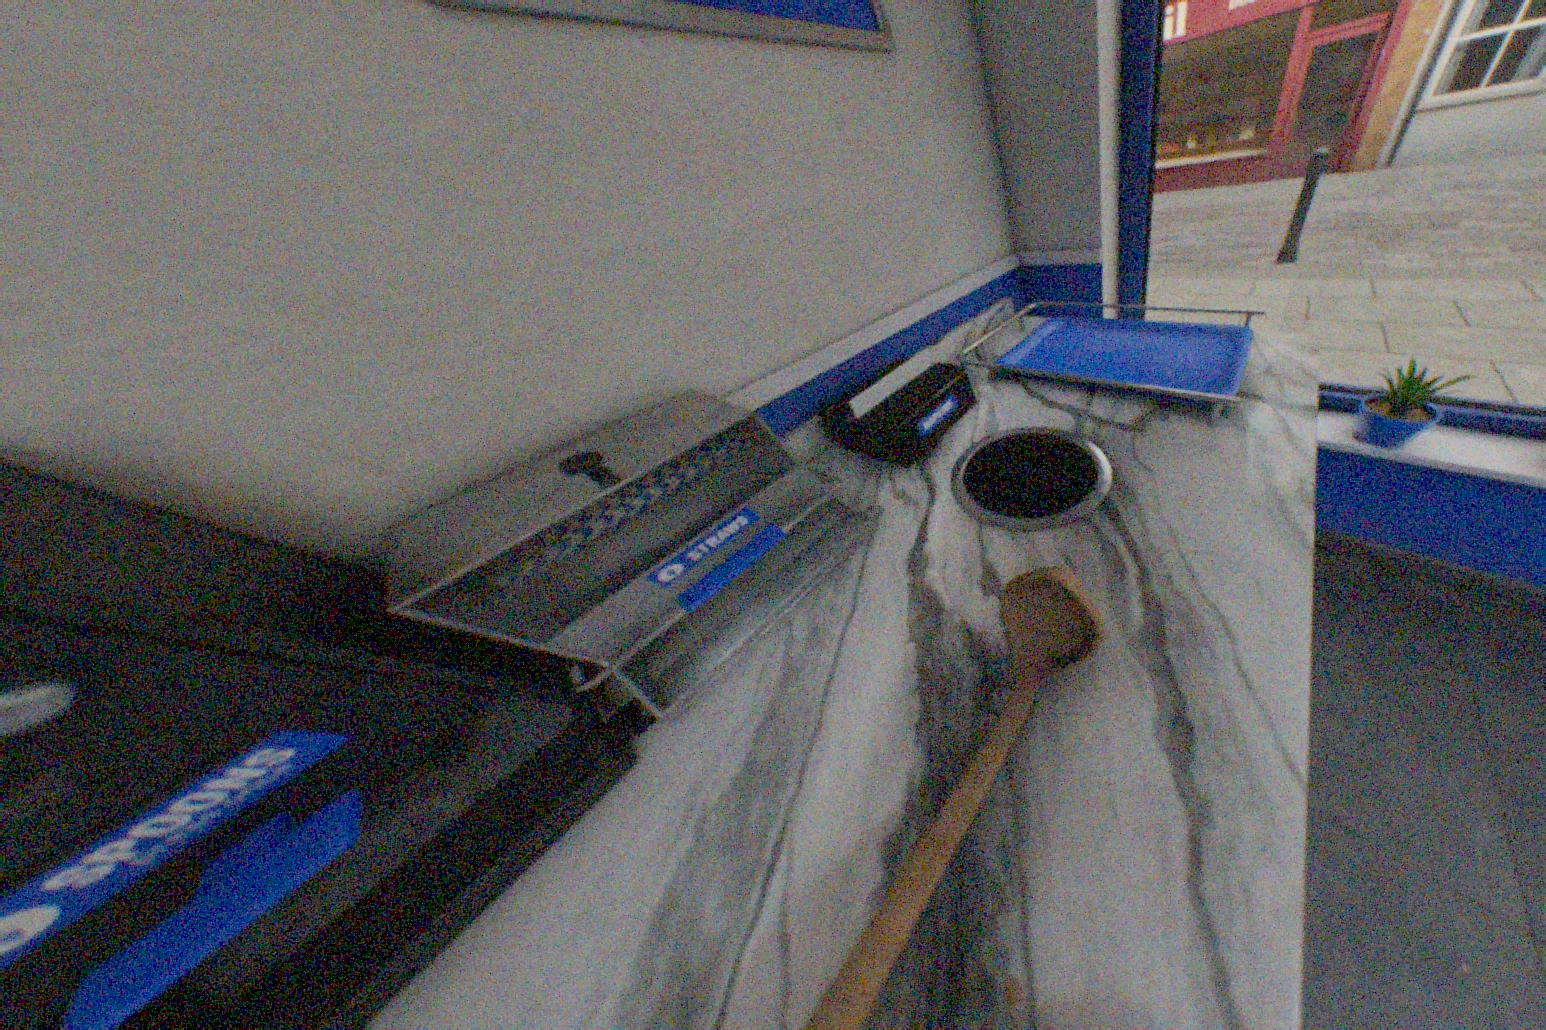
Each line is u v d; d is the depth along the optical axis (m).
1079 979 0.179
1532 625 0.856
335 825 0.196
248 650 0.189
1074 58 0.609
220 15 0.212
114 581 0.170
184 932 0.171
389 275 0.272
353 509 0.284
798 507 0.414
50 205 0.193
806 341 0.540
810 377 0.546
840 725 0.280
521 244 0.316
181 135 0.212
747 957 0.200
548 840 0.245
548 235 0.326
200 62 0.211
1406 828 0.651
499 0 0.273
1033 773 0.241
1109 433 0.508
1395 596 0.948
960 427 0.575
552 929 0.219
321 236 0.250
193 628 0.177
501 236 0.307
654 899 0.222
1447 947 0.556
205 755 0.187
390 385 0.283
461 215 0.290
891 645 0.322
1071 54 0.608
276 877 0.182
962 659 0.304
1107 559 0.356
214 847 0.194
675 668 0.330
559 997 0.199
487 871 0.227
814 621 0.351
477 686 0.257
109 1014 0.154
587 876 0.235
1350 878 0.618
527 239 0.318
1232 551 0.343
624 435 0.349
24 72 0.183
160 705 0.175
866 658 0.316
